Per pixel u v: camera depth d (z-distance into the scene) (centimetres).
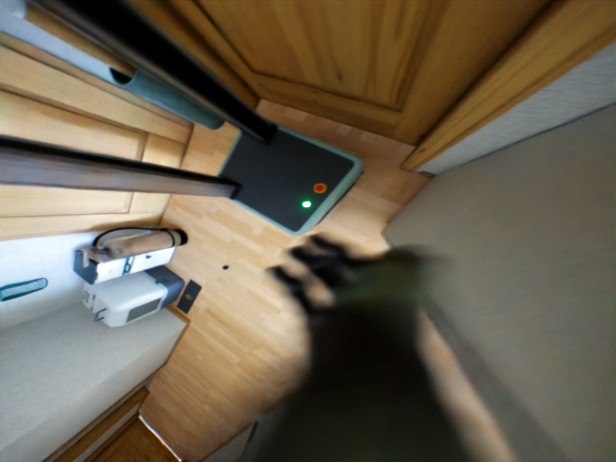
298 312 8.7
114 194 98.1
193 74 35.2
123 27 25.3
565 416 8.4
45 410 82.5
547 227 15.7
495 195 25.7
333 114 73.3
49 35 56.2
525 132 29.5
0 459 74.2
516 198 21.6
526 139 31.0
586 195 14.9
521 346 11.5
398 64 37.2
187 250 132.5
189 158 114.3
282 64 53.9
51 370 94.4
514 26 23.7
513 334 12.3
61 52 59.6
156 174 44.5
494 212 23.2
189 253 132.4
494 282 16.2
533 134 29.2
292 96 72.4
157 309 132.4
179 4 46.1
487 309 15.0
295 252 10.4
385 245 83.7
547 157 22.2
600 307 9.9
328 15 33.0
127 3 24.2
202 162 111.4
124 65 63.3
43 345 101.9
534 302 12.6
